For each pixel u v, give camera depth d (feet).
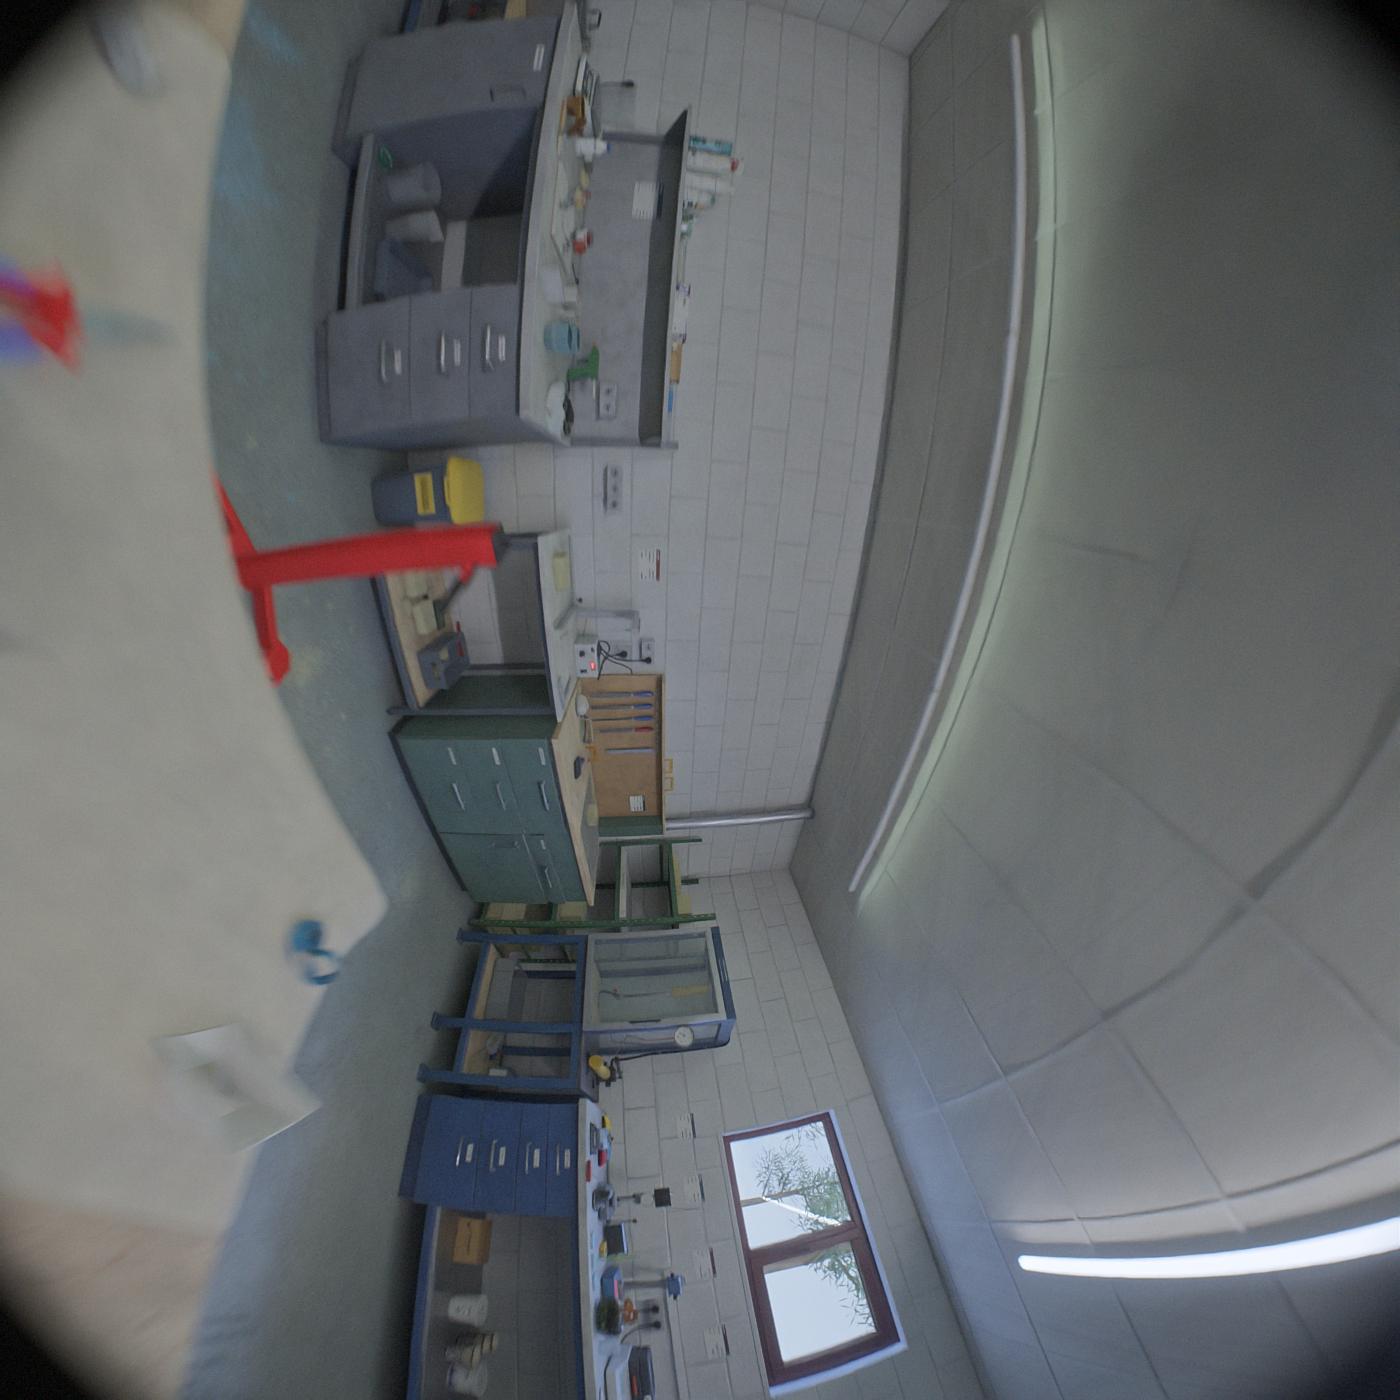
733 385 5.250
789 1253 3.147
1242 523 1.409
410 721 5.143
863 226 3.987
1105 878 2.583
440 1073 3.985
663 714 7.364
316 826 1.096
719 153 2.956
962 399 4.080
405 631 4.614
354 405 2.799
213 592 0.666
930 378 4.577
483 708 5.187
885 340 5.064
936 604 5.212
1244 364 1.025
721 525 6.336
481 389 3.096
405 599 4.517
